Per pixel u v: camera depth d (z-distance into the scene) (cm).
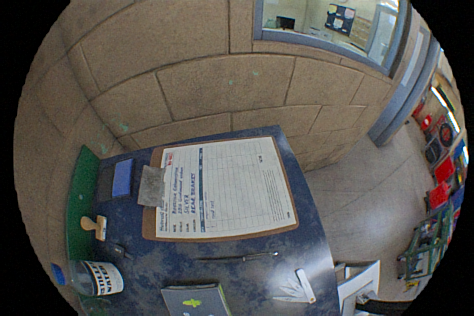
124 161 29.3
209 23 22.5
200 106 42.9
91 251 15.1
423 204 78.0
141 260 18.2
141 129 43.5
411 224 70.8
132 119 38.4
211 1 17.7
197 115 45.7
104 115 32.1
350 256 76.2
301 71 38.2
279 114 53.8
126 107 33.9
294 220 24.0
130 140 45.5
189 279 17.6
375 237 80.2
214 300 13.7
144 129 44.0
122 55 20.9
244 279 18.2
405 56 23.0
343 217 98.2
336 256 79.1
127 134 42.9
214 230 23.0
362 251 75.8
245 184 28.2
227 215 24.7
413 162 128.6
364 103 55.8
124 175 27.1
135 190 26.7
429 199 66.6
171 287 15.3
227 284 17.6
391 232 77.1
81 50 11.6
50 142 10.2
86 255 12.6
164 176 28.7
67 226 10.6
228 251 21.3
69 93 15.4
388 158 133.9
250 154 32.2
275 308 14.2
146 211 24.0
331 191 113.2
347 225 93.4
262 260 20.3
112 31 14.0
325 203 107.2
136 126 41.3
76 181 18.4
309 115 57.5
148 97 34.4
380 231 82.2
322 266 18.4
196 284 17.2
